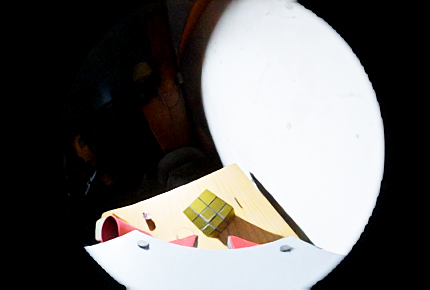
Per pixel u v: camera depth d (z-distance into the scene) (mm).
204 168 1065
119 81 1829
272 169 164
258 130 163
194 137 1206
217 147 499
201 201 141
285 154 123
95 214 529
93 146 2280
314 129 70
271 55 70
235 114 212
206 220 116
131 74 1991
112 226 77
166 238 132
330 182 60
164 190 913
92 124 2253
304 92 64
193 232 145
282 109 100
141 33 490
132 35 398
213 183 231
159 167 969
